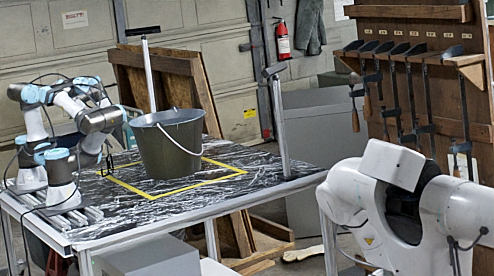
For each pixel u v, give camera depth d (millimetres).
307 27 7672
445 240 1431
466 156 2996
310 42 7693
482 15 2929
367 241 1714
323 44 7748
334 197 1658
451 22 3051
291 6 7748
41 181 3360
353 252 4709
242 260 4617
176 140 3377
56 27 6448
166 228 2921
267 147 7368
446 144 3161
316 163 4975
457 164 3125
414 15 3101
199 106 4505
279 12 7671
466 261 1503
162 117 3639
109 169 3675
